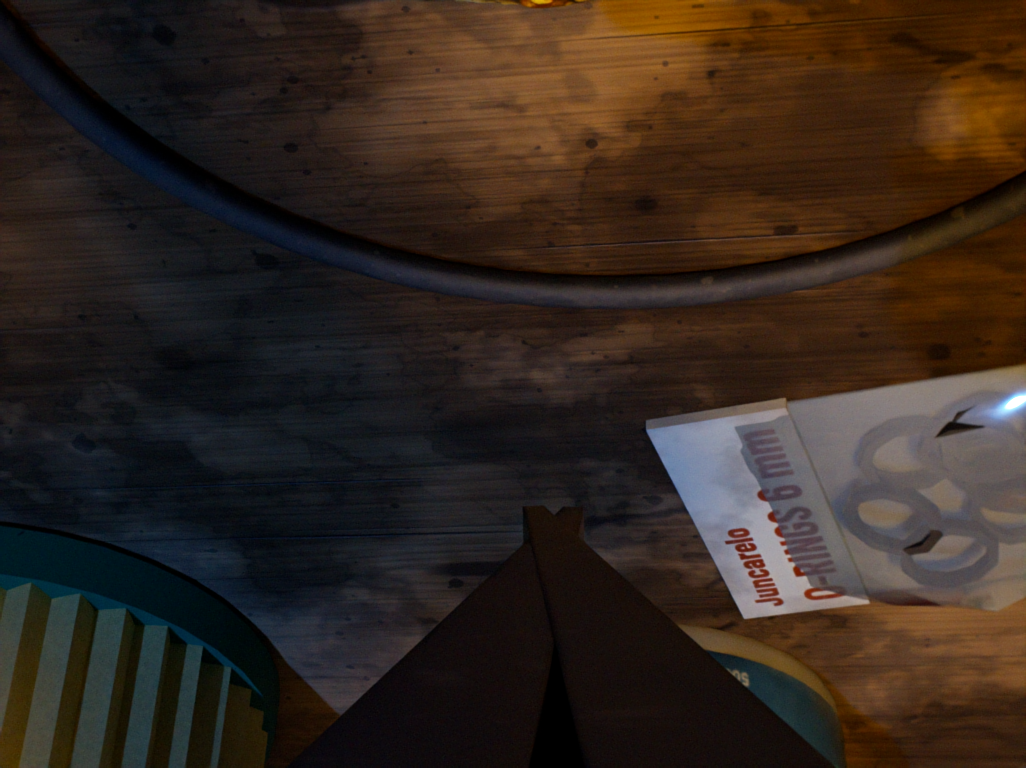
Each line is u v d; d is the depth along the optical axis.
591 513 0.541
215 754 0.573
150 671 0.565
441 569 0.568
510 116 0.428
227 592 0.587
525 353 0.490
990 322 0.467
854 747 0.628
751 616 0.568
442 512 0.546
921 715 0.609
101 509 0.559
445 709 0.135
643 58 0.413
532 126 0.430
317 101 0.430
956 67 0.407
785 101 0.418
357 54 0.418
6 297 0.490
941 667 0.587
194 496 0.550
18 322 0.497
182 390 0.513
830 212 0.443
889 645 0.580
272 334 0.493
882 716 0.612
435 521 0.550
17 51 0.417
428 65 0.419
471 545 0.558
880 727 0.617
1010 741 0.617
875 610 0.566
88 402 0.521
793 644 0.584
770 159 0.432
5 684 0.545
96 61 0.426
